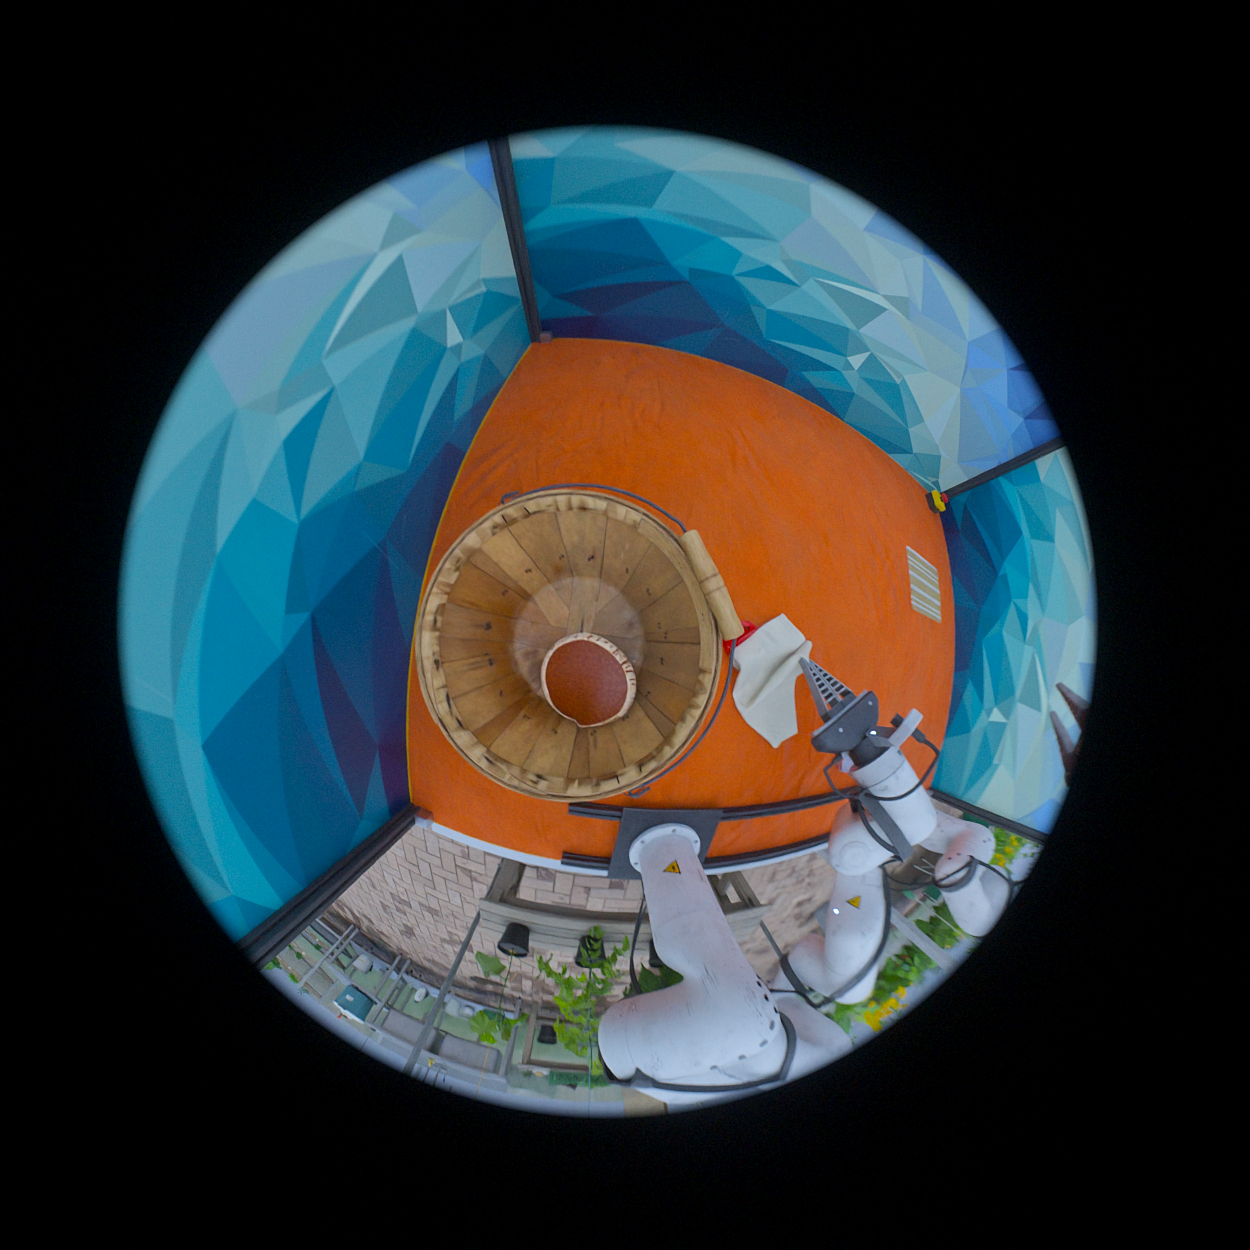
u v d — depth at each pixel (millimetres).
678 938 130
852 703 238
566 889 944
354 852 163
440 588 199
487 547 229
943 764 319
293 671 138
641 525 208
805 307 188
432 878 912
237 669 73
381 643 281
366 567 235
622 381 405
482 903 523
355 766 215
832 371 304
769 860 332
